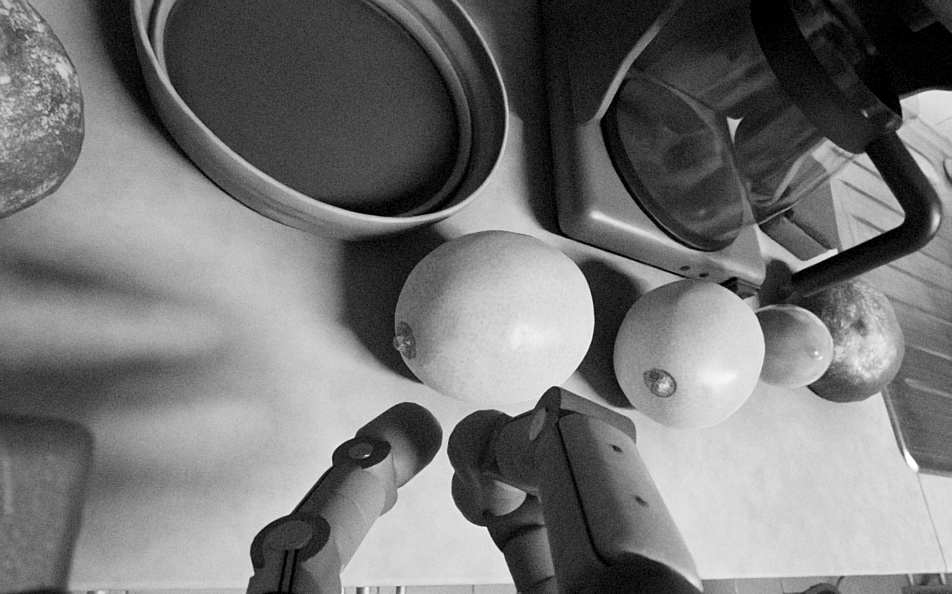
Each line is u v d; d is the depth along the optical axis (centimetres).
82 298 21.5
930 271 70.4
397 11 35.0
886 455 47.9
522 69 41.1
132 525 19.7
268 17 30.3
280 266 26.0
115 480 19.9
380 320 27.7
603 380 34.0
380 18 35.0
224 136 26.6
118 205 23.4
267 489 22.4
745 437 38.9
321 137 29.2
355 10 34.1
